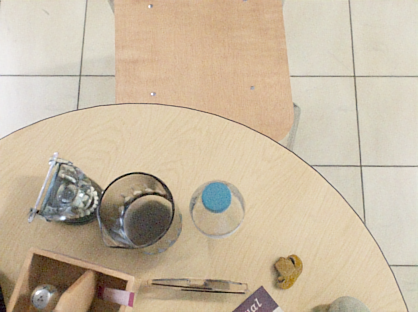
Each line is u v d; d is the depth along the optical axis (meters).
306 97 1.507
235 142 0.702
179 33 1.072
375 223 1.404
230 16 1.081
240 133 0.706
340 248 0.661
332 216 0.673
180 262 0.659
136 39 1.069
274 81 1.039
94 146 0.703
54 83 1.530
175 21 1.080
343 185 1.434
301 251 0.661
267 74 1.043
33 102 1.515
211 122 0.711
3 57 1.556
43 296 0.569
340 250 0.661
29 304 0.637
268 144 0.701
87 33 1.574
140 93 1.036
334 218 0.672
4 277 0.657
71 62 1.548
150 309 0.644
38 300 0.567
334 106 1.498
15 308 0.595
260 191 0.683
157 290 0.650
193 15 1.084
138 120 0.713
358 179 1.438
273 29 1.070
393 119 1.485
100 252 0.664
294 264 0.648
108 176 0.692
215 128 0.708
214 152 0.699
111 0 1.132
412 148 1.461
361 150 1.461
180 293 0.649
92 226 0.674
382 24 1.569
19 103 1.514
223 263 0.658
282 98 1.028
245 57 1.055
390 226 1.401
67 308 0.533
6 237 0.671
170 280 0.653
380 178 1.438
